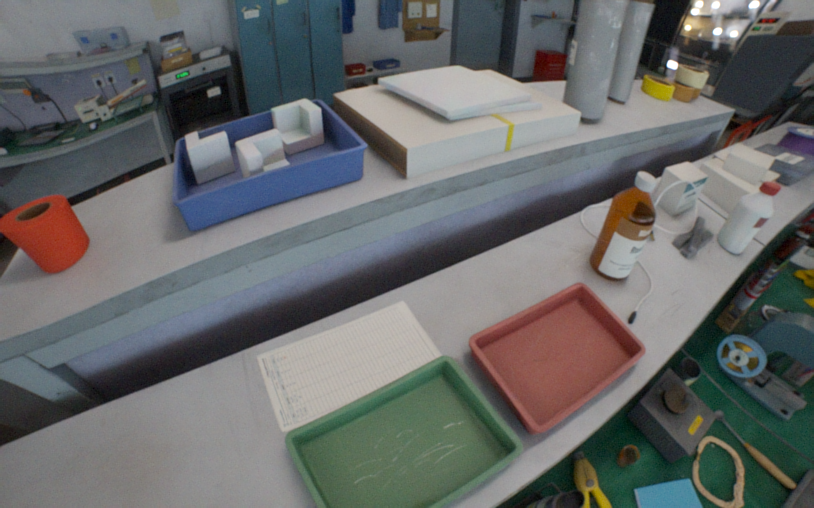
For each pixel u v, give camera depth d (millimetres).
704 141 1028
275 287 509
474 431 376
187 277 391
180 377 411
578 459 687
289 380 419
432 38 3724
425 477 341
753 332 775
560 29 4404
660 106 844
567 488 659
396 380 391
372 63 3636
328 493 326
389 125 516
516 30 4121
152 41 2375
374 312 493
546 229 618
